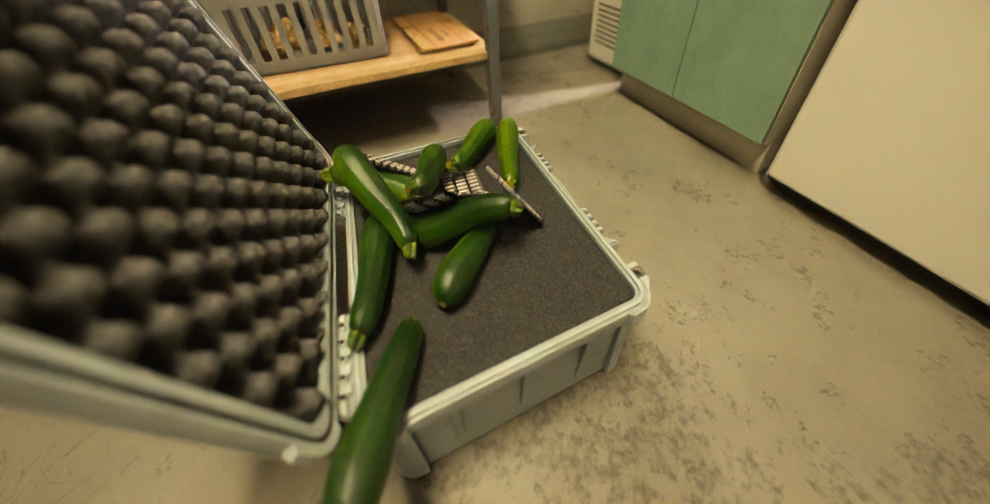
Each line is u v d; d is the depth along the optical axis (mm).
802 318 599
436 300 412
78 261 212
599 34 1462
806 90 786
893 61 584
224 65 442
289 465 454
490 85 1004
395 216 453
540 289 455
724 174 911
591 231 522
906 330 579
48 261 189
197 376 225
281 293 337
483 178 638
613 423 484
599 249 505
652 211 809
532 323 418
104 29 307
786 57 728
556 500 423
